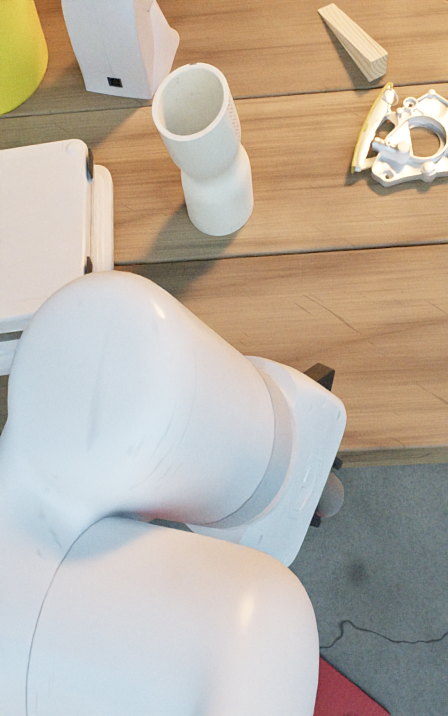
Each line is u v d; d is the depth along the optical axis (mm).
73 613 216
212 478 270
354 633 1308
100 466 228
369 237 698
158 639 205
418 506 1396
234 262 698
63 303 245
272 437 314
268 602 212
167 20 848
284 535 404
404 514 1392
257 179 738
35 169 681
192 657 200
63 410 234
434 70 783
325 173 735
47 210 656
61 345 241
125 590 216
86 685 209
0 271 628
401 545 1367
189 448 242
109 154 768
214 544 233
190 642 202
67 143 693
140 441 226
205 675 196
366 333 655
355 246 696
